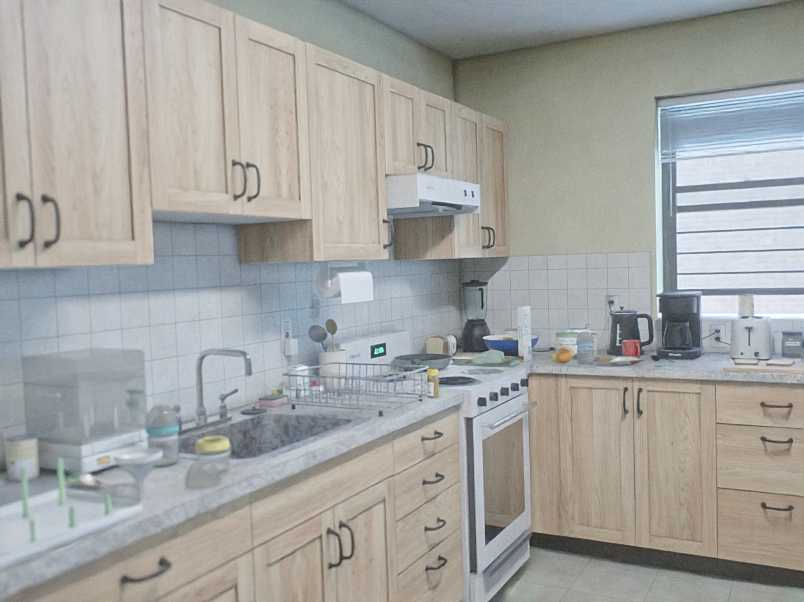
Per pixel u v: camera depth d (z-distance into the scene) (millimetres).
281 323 2920
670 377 3242
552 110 4068
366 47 3491
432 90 4088
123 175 1862
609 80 3915
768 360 3224
